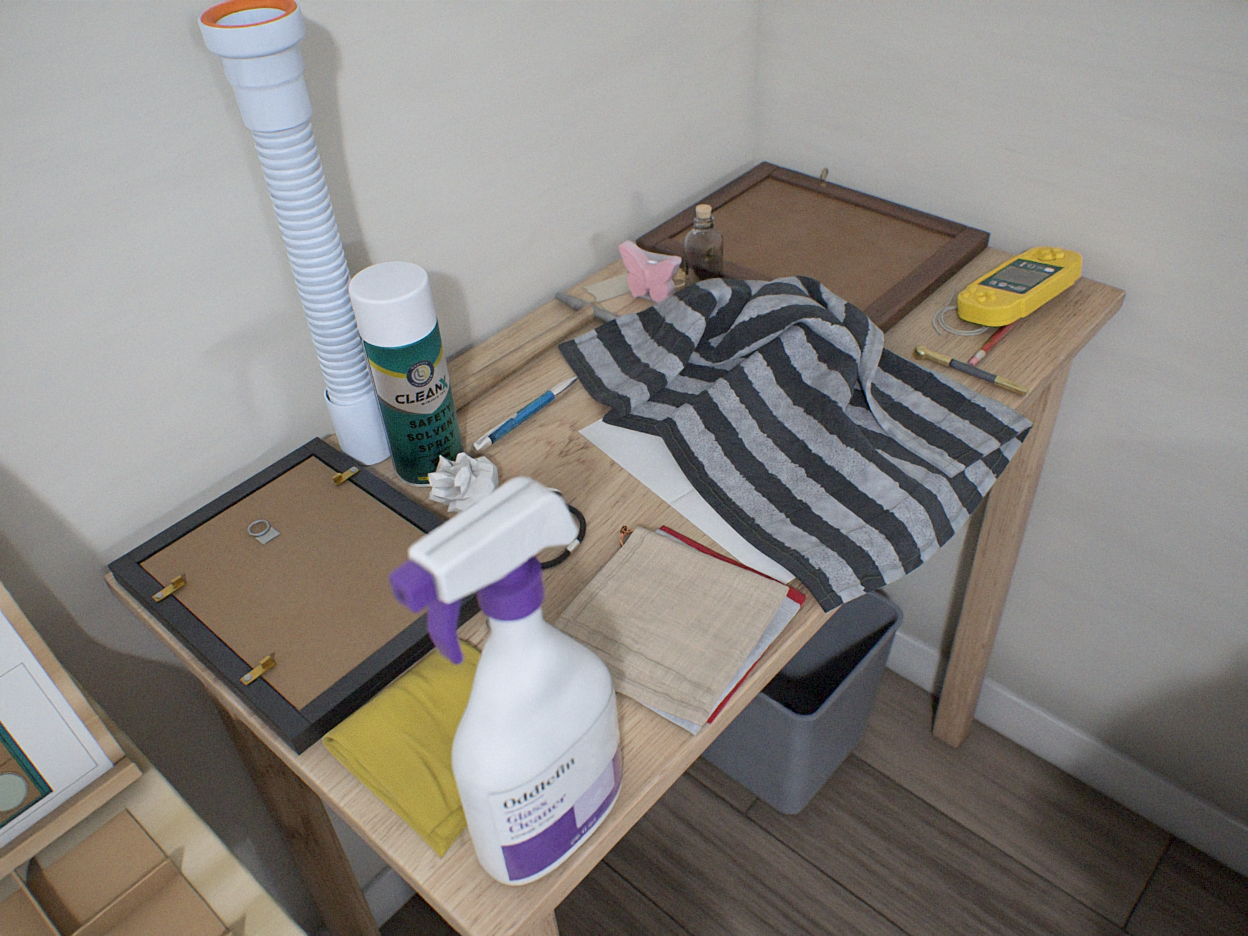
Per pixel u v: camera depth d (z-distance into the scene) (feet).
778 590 2.527
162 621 2.597
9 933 2.112
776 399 3.147
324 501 2.858
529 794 1.869
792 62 3.977
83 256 2.441
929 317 3.457
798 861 4.699
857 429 2.900
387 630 2.503
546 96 3.327
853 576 2.615
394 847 2.142
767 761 4.644
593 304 3.537
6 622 2.210
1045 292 3.372
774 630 2.474
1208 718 4.270
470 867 2.101
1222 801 4.450
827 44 3.836
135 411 2.706
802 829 4.813
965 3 3.415
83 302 2.486
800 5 3.827
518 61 3.181
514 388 3.289
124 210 2.468
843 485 2.850
